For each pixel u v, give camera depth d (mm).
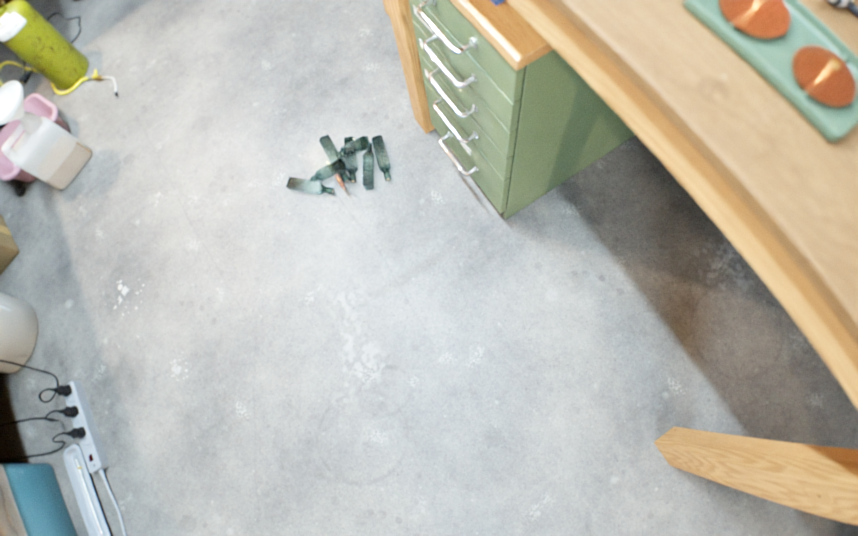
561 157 1106
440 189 1335
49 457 1235
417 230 1306
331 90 1484
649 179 1269
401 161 1376
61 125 1536
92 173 1516
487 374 1169
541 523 1052
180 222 1408
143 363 1287
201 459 1187
